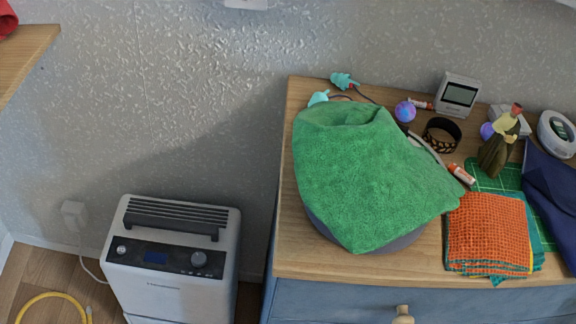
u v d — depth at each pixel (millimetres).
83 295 1306
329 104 534
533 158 626
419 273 498
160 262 882
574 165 647
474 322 616
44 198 1179
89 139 964
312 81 748
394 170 431
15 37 698
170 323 1082
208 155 961
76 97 869
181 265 882
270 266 830
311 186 435
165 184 1057
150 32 736
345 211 422
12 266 1344
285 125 667
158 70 798
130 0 689
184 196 1085
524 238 494
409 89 767
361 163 426
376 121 440
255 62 764
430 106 704
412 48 702
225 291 888
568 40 616
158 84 824
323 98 675
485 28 645
